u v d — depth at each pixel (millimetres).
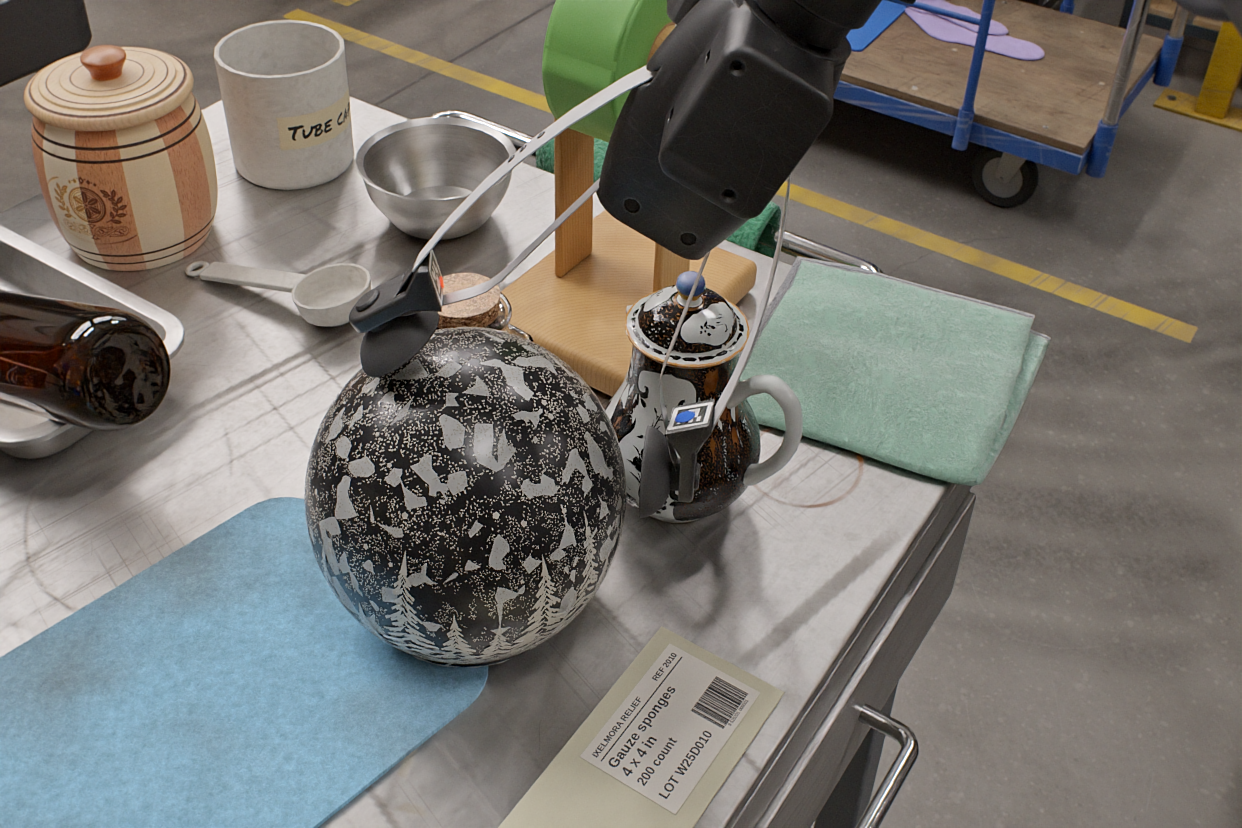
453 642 566
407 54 2846
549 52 694
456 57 2843
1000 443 745
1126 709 1565
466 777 570
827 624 642
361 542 551
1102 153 2240
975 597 1694
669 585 658
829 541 685
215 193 869
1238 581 1729
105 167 798
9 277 830
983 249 2322
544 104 2689
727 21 434
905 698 1567
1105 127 2214
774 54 419
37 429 688
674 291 641
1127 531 1794
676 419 567
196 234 860
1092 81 2410
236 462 718
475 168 931
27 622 628
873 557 677
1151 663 1619
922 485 720
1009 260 2298
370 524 547
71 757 569
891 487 718
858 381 761
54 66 826
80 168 798
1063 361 2081
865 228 2364
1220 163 2584
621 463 604
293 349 795
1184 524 1807
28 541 668
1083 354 2096
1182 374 2064
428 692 600
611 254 844
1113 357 2093
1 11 911
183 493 698
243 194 929
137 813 549
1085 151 2242
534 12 3033
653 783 568
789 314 817
